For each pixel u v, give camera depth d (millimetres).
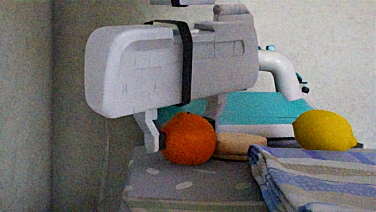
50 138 701
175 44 351
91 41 331
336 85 762
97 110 328
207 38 357
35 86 599
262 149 340
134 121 731
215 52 389
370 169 331
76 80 717
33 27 582
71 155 724
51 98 702
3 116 465
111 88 314
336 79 762
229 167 384
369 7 759
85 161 727
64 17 708
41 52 629
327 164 331
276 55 589
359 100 769
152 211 245
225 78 402
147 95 342
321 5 750
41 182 645
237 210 252
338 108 766
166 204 259
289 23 747
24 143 549
